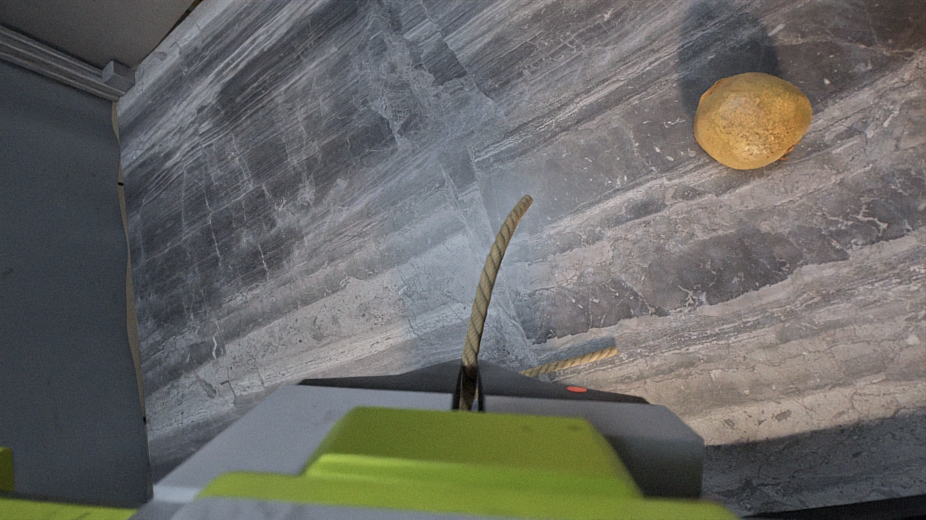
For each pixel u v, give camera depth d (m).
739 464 0.186
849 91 0.184
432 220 0.277
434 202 0.278
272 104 0.370
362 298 0.296
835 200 0.182
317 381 0.074
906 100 0.175
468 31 0.282
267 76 0.378
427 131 0.288
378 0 0.325
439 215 0.275
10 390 0.326
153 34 0.469
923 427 0.161
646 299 0.212
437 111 0.286
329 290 0.312
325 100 0.339
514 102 0.260
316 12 0.358
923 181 0.169
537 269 0.240
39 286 0.375
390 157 0.300
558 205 0.239
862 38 0.184
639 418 0.058
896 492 0.162
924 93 0.172
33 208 0.391
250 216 0.365
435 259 0.272
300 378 0.314
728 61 0.208
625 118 0.227
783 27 0.198
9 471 0.058
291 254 0.335
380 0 0.324
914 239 0.168
